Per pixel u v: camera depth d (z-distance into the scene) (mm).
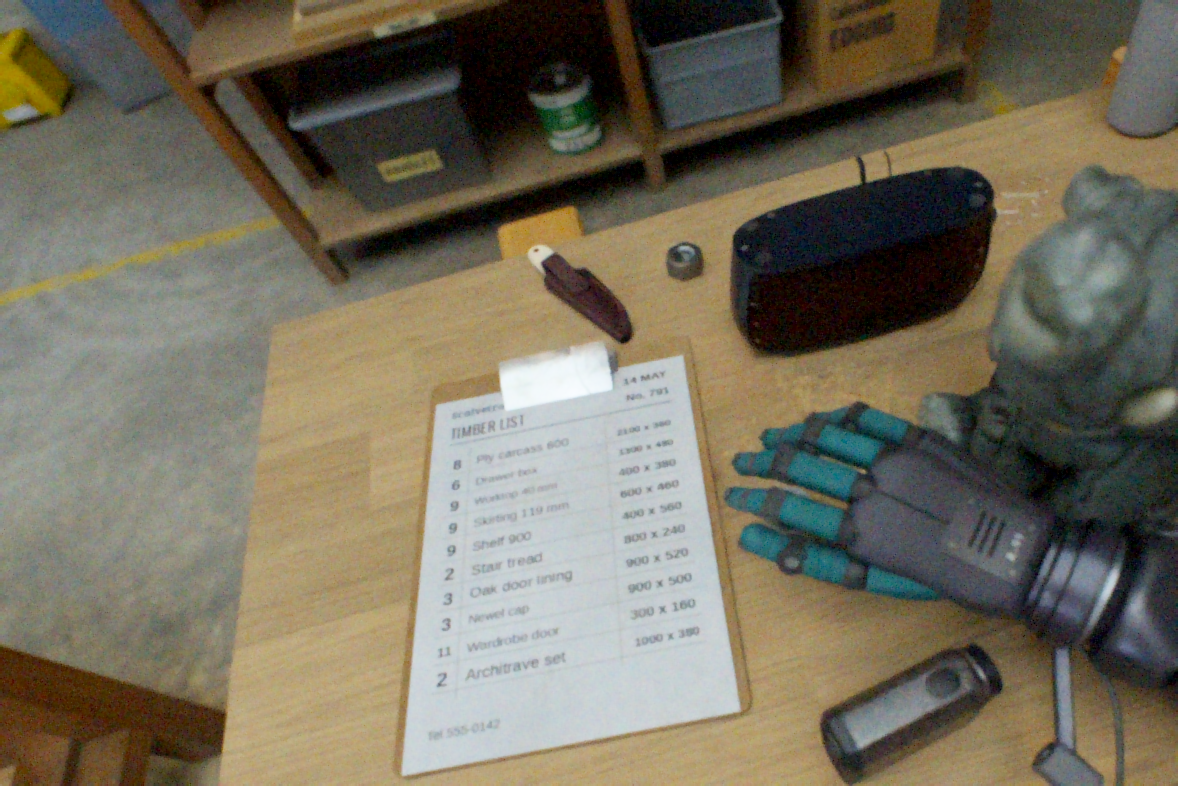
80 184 2239
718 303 565
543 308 588
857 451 329
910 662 394
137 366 1726
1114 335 185
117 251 2007
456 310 601
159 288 1887
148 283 1905
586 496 476
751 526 336
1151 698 368
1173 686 287
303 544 490
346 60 1637
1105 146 607
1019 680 381
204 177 2164
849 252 444
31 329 1862
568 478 486
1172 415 267
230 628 1295
